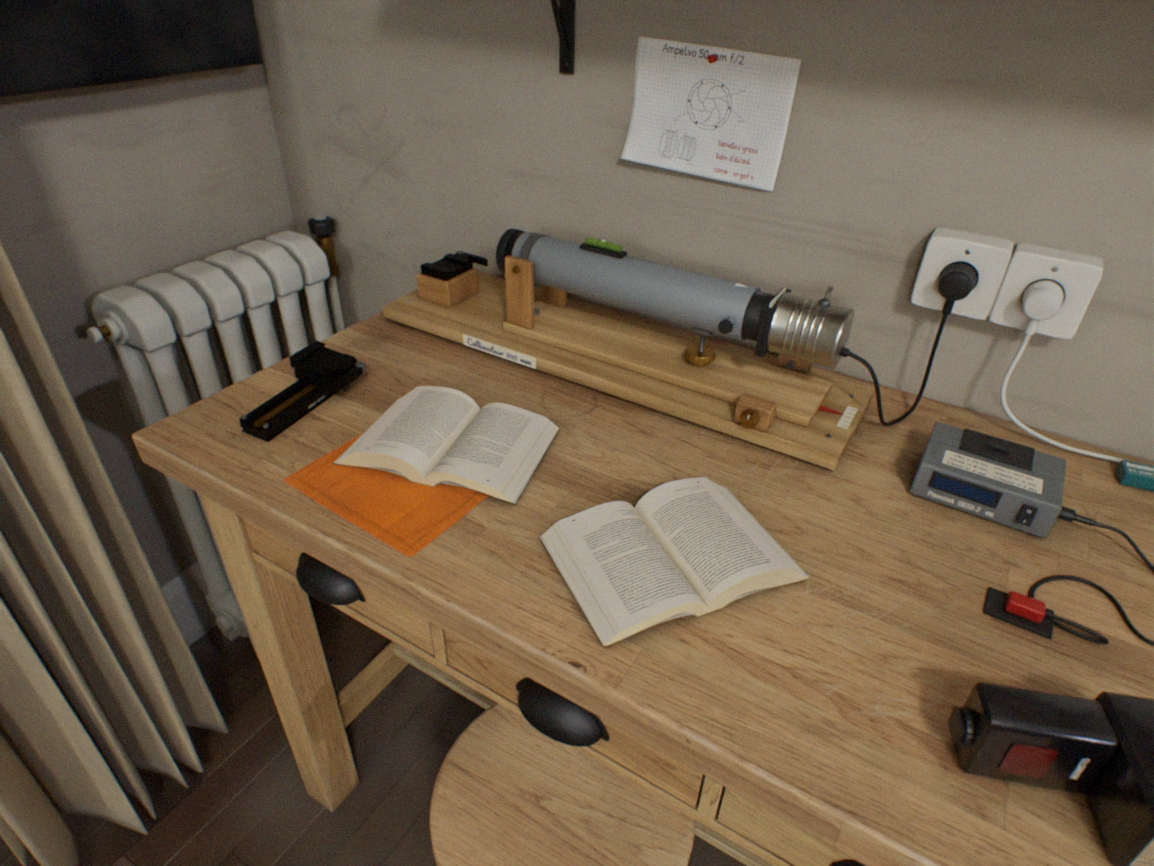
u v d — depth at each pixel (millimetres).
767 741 516
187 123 1178
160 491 1350
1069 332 768
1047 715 468
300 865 1160
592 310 1043
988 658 581
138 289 1071
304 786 1266
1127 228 729
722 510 682
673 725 525
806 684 556
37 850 981
